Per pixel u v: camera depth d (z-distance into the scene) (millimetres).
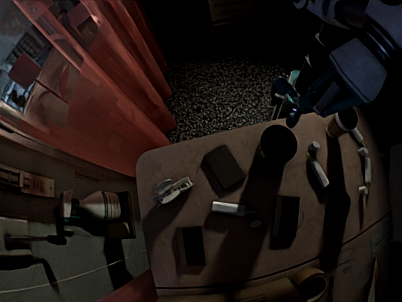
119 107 508
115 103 484
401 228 340
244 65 1395
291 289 237
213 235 375
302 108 255
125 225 552
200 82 1419
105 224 581
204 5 993
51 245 299
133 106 599
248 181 396
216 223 382
